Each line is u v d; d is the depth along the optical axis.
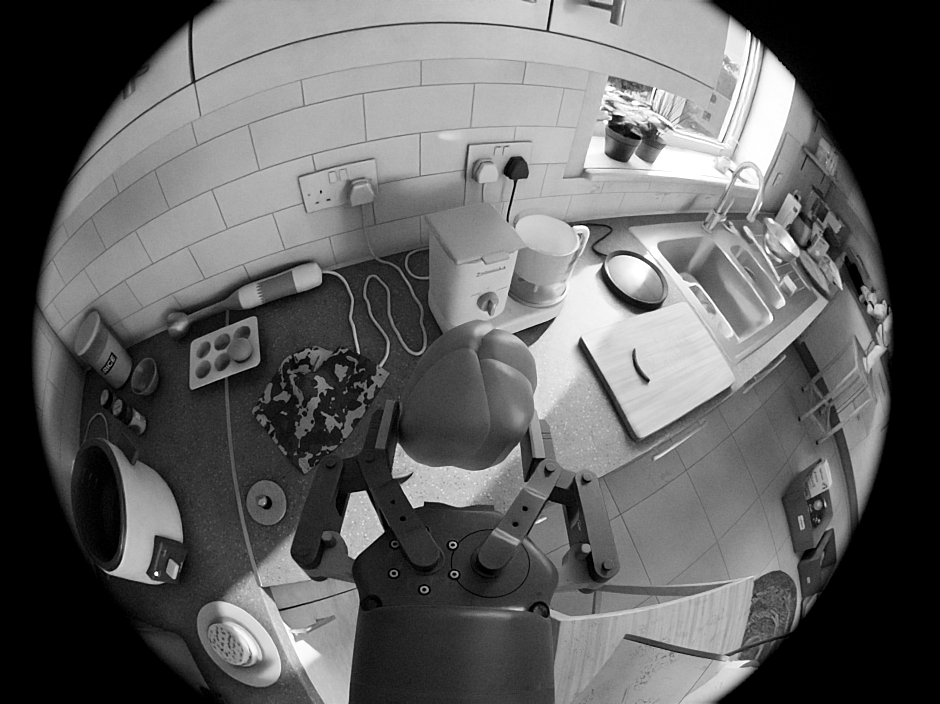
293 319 0.681
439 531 0.136
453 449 0.177
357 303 0.711
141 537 0.290
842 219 1.276
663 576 1.179
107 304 0.487
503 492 0.532
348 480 0.159
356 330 0.676
